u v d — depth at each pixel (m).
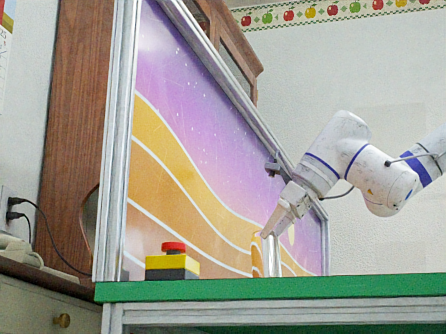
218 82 1.830
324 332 1.461
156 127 1.441
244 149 2.023
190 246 1.577
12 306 1.354
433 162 1.850
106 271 1.171
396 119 3.229
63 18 2.264
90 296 1.595
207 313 1.117
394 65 3.304
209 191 1.719
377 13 3.401
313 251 2.845
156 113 1.446
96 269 1.170
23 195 2.049
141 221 1.346
